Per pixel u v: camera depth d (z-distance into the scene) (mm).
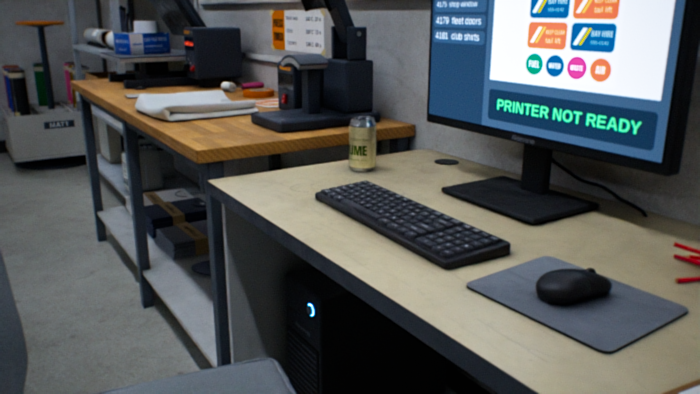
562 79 1140
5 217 3467
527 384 650
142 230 2328
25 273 2730
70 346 2137
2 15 4813
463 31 1339
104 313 2371
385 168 1542
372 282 894
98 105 2590
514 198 1249
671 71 965
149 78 2676
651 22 980
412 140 1831
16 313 955
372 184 1307
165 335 2211
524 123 1233
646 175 1213
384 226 1086
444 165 1574
